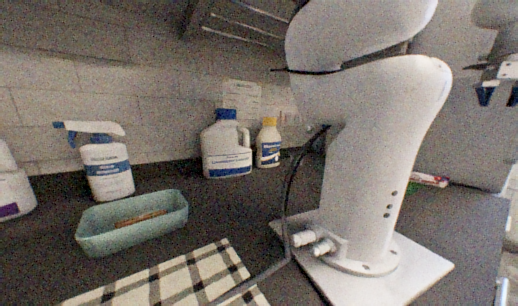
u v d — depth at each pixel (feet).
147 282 0.634
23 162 1.214
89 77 1.283
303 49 0.699
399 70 0.476
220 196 1.313
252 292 0.607
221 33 1.445
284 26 1.492
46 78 1.173
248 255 0.769
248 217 1.053
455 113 1.582
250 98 2.046
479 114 1.468
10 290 0.596
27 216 1.011
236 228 0.949
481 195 1.440
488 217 1.116
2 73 1.074
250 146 2.229
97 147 1.113
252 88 2.027
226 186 1.498
